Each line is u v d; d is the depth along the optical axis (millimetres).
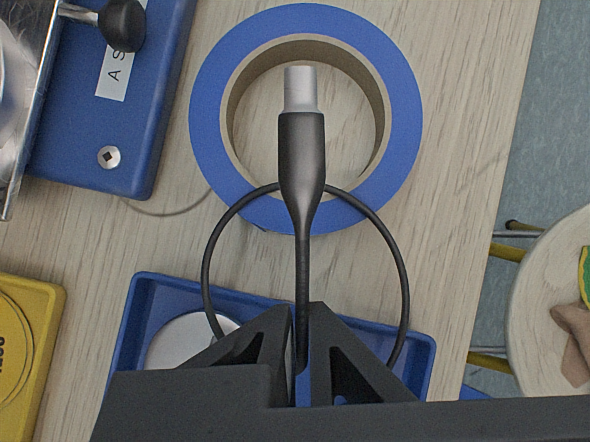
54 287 222
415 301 235
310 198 112
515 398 75
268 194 212
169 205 237
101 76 217
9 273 233
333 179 238
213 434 76
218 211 237
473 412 74
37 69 202
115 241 237
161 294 233
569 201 1138
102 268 236
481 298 1129
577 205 1138
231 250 236
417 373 221
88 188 220
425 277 236
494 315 1128
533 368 510
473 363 748
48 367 230
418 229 237
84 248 237
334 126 239
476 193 237
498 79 240
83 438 233
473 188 237
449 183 238
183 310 232
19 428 215
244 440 75
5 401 229
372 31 215
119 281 236
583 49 1154
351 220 212
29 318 232
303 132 113
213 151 213
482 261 236
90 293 236
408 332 213
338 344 117
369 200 212
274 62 235
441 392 233
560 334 512
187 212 237
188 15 228
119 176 216
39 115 215
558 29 1156
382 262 236
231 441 75
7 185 200
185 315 224
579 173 1141
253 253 236
